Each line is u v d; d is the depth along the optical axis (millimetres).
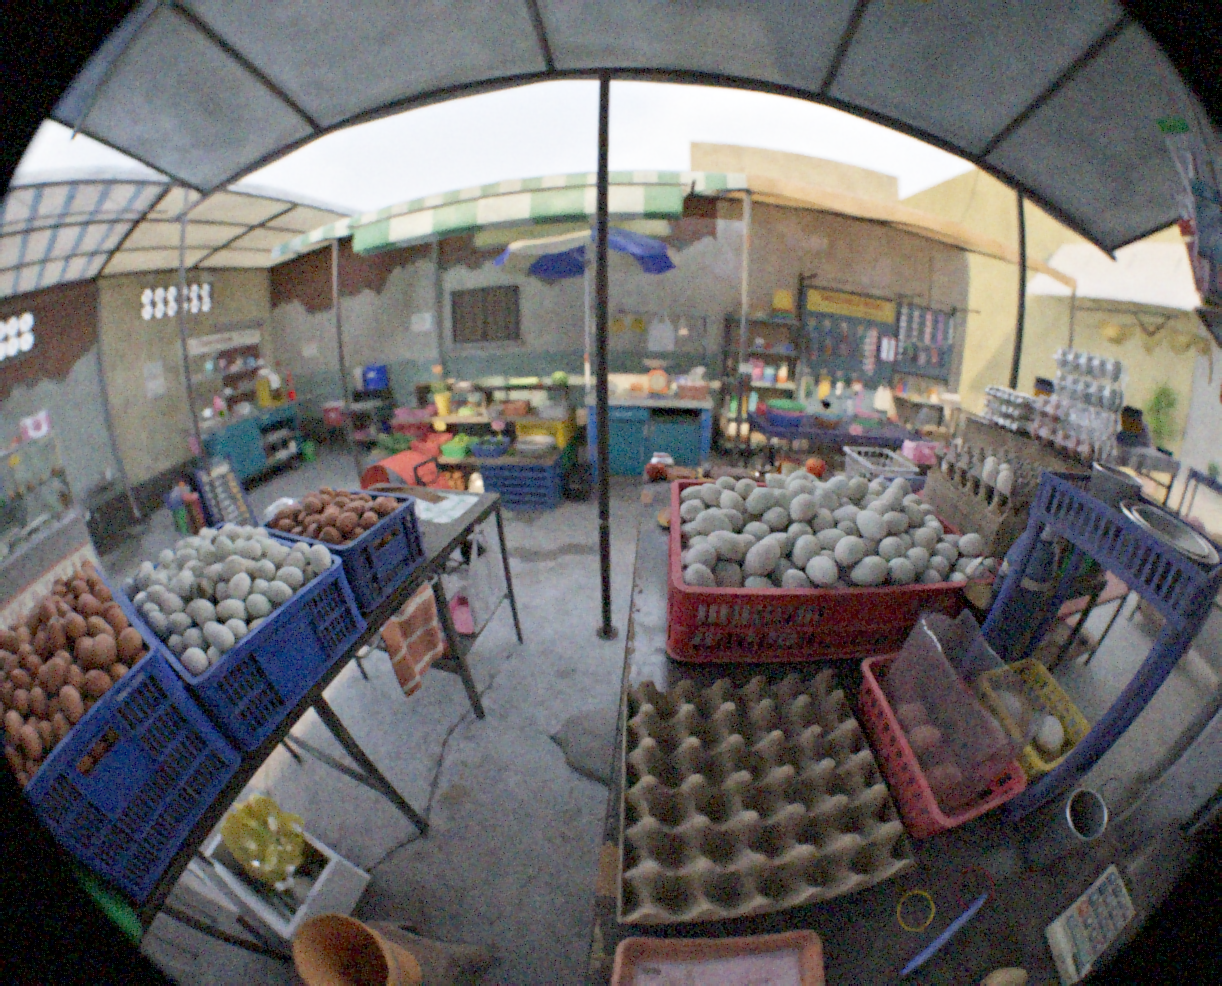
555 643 1756
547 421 3255
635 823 325
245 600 523
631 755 393
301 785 831
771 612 563
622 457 3541
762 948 176
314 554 629
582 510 3116
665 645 612
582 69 960
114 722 138
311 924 240
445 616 1110
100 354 1509
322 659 597
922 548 545
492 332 4328
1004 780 247
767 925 201
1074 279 1824
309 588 576
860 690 449
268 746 418
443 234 2158
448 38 717
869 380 4164
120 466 1991
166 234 1507
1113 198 547
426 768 1061
